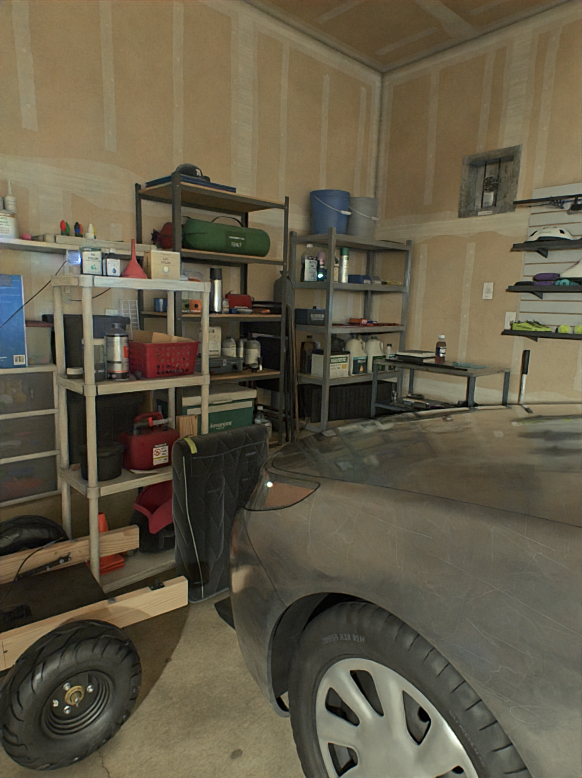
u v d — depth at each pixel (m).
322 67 3.747
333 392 3.880
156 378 2.136
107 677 1.416
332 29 3.531
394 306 4.280
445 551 0.921
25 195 2.572
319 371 3.737
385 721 1.061
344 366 3.789
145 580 2.294
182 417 2.300
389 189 4.220
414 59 3.923
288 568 1.192
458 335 3.881
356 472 1.216
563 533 0.808
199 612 2.075
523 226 3.473
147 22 2.864
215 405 3.057
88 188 2.766
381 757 1.056
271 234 3.642
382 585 0.987
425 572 0.936
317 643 1.163
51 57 2.573
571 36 3.191
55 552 1.970
